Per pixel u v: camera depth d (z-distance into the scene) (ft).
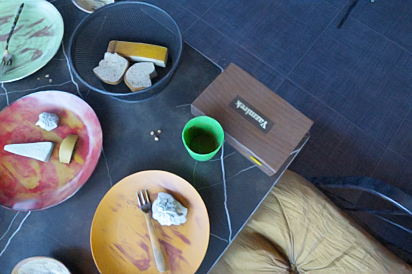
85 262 1.497
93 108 1.821
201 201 1.554
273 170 1.561
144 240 1.524
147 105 1.839
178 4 5.238
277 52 4.908
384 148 4.324
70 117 1.767
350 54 4.940
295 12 5.249
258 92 1.732
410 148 4.336
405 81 4.772
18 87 1.861
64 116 1.771
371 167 4.208
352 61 4.888
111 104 1.835
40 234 1.541
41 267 1.445
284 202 2.481
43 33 1.996
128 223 1.553
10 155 1.671
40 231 1.546
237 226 1.585
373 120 4.490
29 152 1.637
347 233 2.374
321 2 5.359
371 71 4.825
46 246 1.520
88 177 1.573
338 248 2.348
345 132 4.401
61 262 1.406
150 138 1.758
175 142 1.754
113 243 1.510
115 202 1.573
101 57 1.936
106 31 2.044
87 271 1.482
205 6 5.238
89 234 1.548
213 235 1.565
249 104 1.700
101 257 1.452
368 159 4.252
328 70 4.806
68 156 1.646
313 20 5.193
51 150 1.673
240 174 1.693
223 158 1.725
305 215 2.389
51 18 2.018
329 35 5.078
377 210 2.413
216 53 4.864
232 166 1.709
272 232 2.402
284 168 1.713
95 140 1.684
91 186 1.642
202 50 4.878
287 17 5.200
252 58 4.848
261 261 2.260
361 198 4.038
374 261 2.276
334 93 4.647
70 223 1.565
